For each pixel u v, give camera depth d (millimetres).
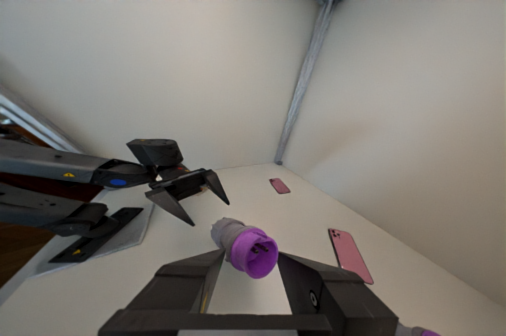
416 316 243
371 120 383
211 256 81
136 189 513
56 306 214
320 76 485
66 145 360
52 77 286
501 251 254
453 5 230
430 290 285
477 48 222
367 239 394
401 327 180
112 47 290
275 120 656
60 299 221
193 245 328
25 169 153
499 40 206
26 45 248
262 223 414
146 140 208
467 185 268
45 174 165
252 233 133
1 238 777
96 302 222
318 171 625
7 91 269
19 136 1766
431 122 287
